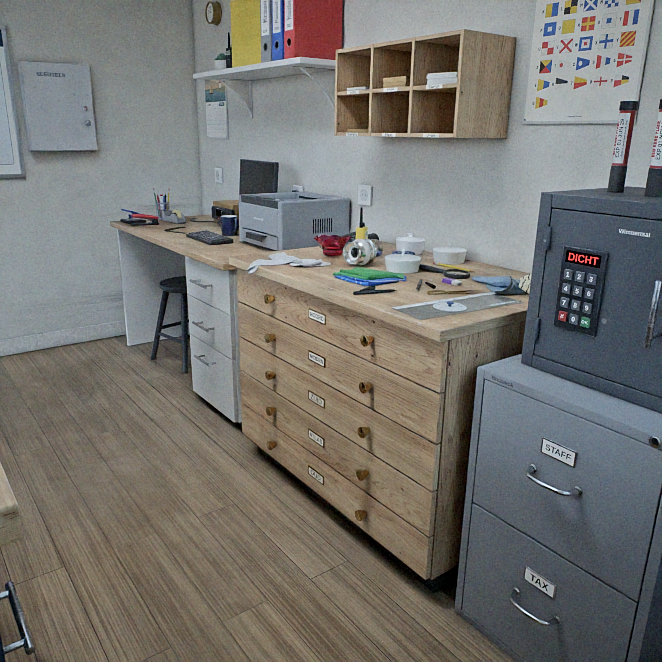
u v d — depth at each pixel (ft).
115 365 10.954
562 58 5.819
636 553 3.865
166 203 11.469
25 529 6.423
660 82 5.176
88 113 10.884
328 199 8.545
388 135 6.835
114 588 5.613
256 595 5.553
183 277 11.194
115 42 11.108
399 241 7.275
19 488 7.155
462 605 5.297
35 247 11.195
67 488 7.169
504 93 6.305
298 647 4.998
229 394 8.496
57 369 10.731
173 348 11.857
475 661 4.889
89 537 6.311
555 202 4.276
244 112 10.835
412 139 7.629
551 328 4.482
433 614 5.363
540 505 4.419
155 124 11.905
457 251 6.909
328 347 5.973
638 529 3.826
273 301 6.693
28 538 6.282
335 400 6.033
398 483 5.439
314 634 5.130
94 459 7.811
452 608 5.434
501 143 6.573
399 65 7.062
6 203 10.734
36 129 10.464
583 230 4.145
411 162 7.712
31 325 11.502
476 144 6.844
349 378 5.774
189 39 11.873
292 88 9.526
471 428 5.171
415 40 6.275
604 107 5.572
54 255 11.425
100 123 11.309
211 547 6.186
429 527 5.199
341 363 5.839
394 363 5.199
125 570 5.845
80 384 10.112
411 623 5.260
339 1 8.132
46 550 6.107
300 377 6.504
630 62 5.320
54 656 4.878
